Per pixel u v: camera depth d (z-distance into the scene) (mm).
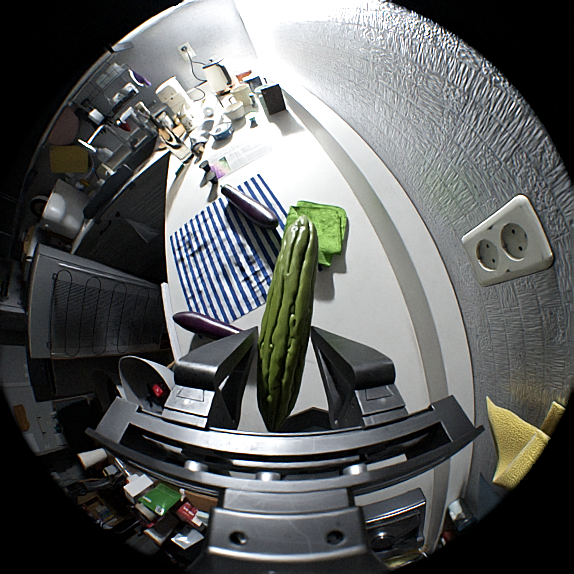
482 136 73
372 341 329
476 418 168
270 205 421
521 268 85
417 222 259
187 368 65
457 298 225
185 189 506
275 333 121
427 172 191
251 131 497
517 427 57
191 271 440
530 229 63
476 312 182
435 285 238
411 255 254
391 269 342
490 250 131
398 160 242
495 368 140
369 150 298
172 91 444
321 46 167
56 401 998
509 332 116
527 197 57
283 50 287
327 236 368
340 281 361
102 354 668
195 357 73
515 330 105
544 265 55
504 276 112
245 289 399
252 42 406
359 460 53
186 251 455
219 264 424
